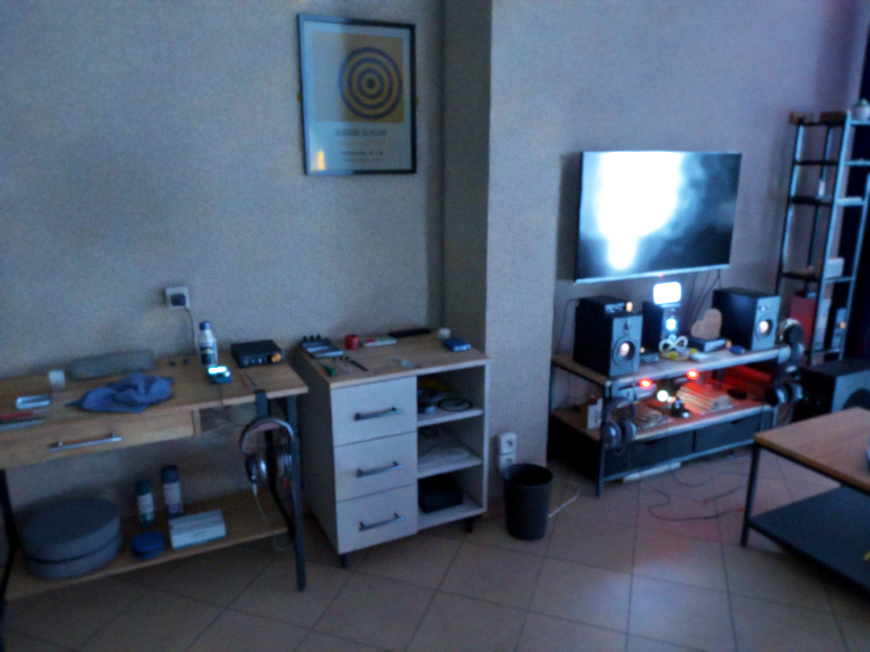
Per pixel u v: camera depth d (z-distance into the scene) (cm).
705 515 261.2
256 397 188.7
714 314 303.6
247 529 220.5
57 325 209.6
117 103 202.7
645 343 306.4
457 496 244.7
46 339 209.2
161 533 210.9
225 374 199.7
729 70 308.2
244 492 244.9
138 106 205.4
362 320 255.7
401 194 250.6
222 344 234.0
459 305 256.1
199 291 226.3
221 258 227.0
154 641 194.3
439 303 268.9
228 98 216.2
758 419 311.2
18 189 196.6
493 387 246.4
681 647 191.1
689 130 306.0
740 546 240.4
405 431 219.8
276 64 220.2
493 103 219.1
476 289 242.0
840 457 212.0
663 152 287.2
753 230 340.6
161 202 214.6
